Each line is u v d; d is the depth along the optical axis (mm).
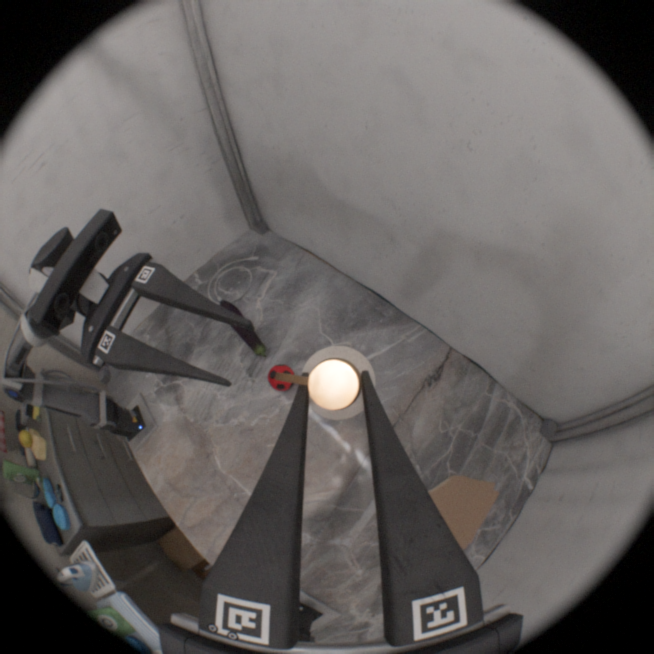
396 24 118
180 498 429
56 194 246
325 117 335
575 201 155
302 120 372
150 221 545
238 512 419
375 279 635
